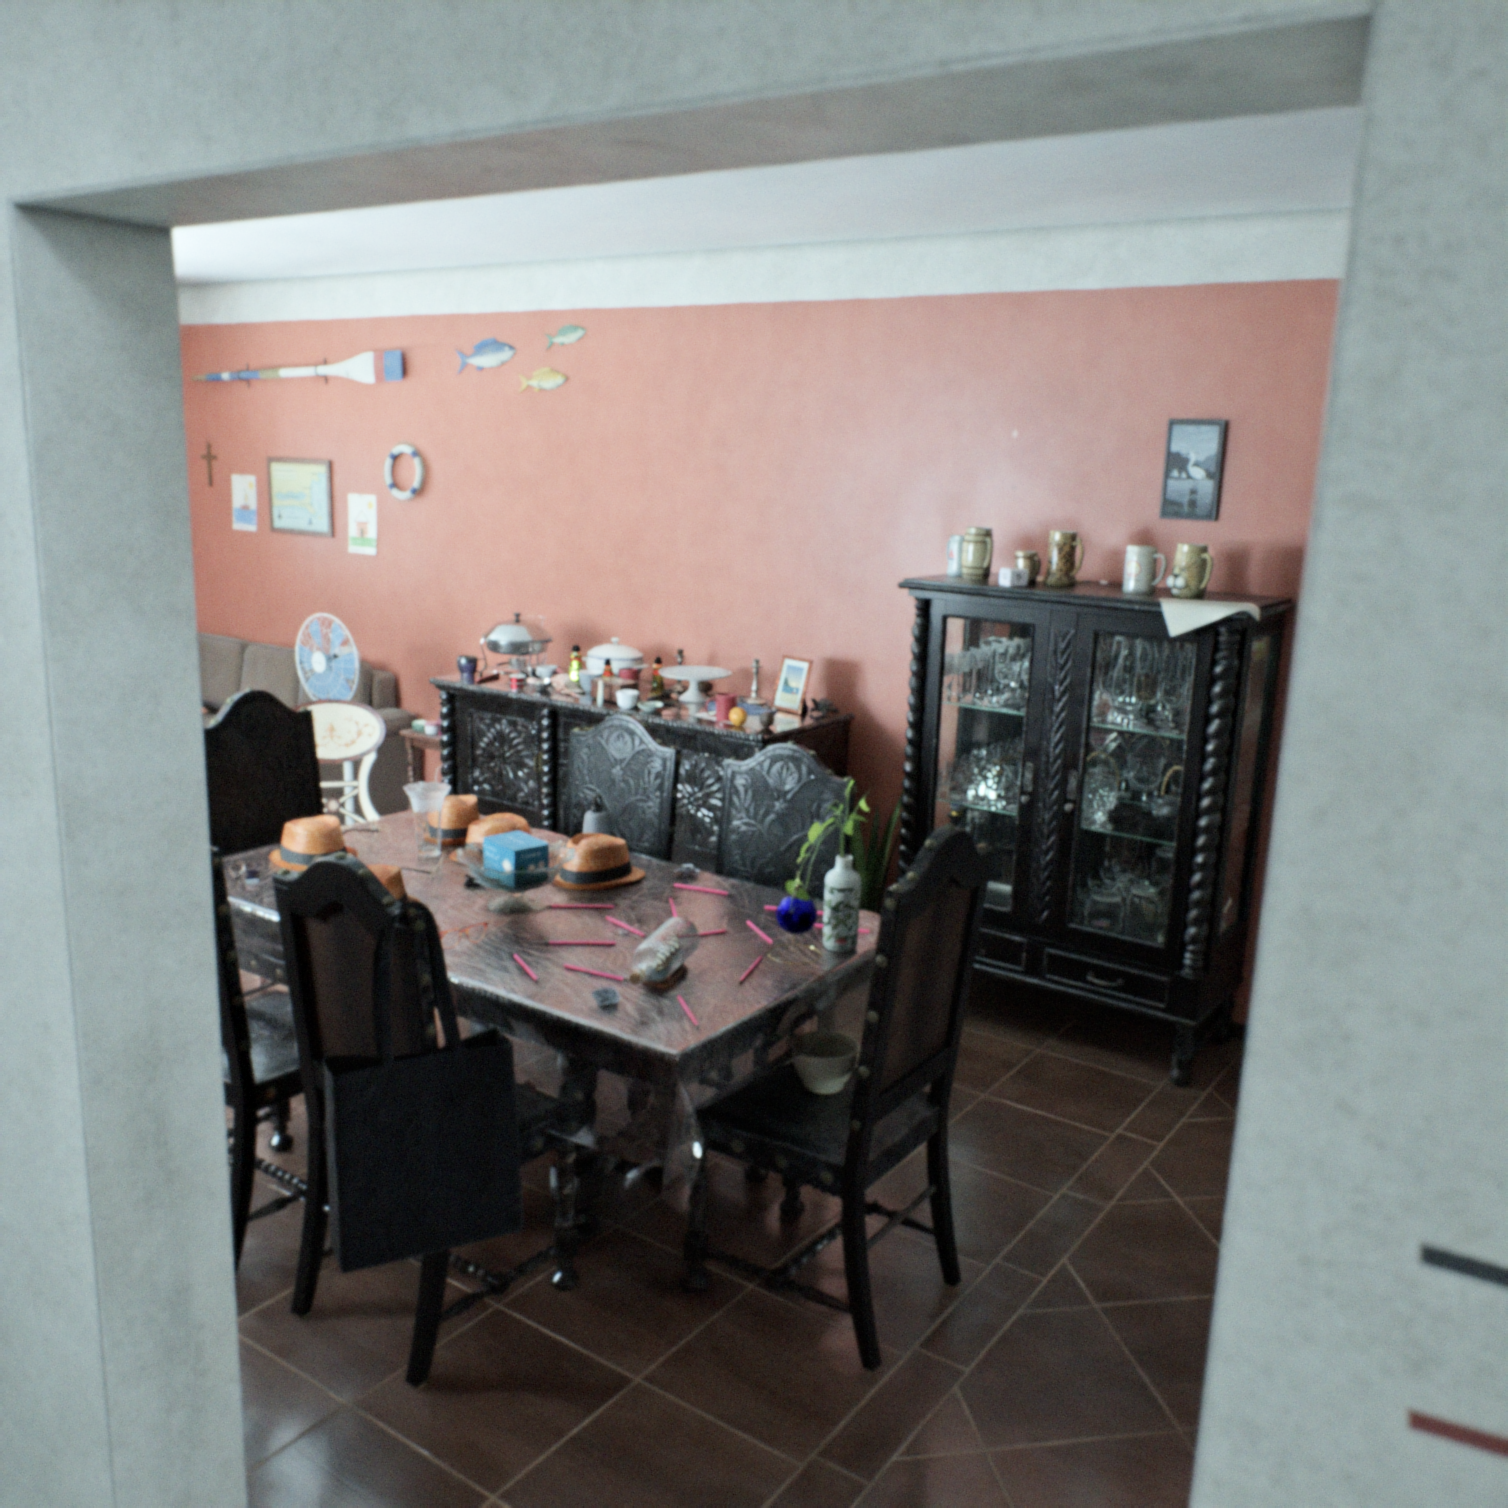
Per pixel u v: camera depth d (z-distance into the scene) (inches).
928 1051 121.52
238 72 36.21
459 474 255.88
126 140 39.49
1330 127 125.87
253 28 35.59
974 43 24.62
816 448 210.44
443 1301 113.12
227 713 159.49
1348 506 22.28
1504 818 21.71
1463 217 20.70
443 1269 112.47
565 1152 123.17
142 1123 52.60
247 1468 103.04
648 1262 130.95
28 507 45.87
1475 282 20.75
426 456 260.18
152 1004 52.16
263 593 296.17
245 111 36.30
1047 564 178.50
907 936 111.26
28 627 47.15
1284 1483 25.68
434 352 254.46
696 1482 103.25
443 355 253.24
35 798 48.81
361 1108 102.90
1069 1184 147.98
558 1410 110.43
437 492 260.05
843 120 28.96
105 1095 51.12
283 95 35.35
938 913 115.32
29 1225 54.72
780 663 220.85
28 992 51.53
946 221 182.86
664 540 230.43
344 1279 126.60
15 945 51.51
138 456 48.34
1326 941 23.61
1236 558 176.91
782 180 159.38
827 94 26.92
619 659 223.39
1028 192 161.23
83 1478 55.64
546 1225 136.54
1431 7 20.50
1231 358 173.26
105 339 46.73
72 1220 52.49
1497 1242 22.80
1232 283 171.73
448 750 231.08
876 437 204.16
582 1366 115.82
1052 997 199.50
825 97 27.15
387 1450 105.41
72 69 40.44
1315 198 158.68
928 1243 135.89
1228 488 176.06
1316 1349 24.90
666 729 201.66
